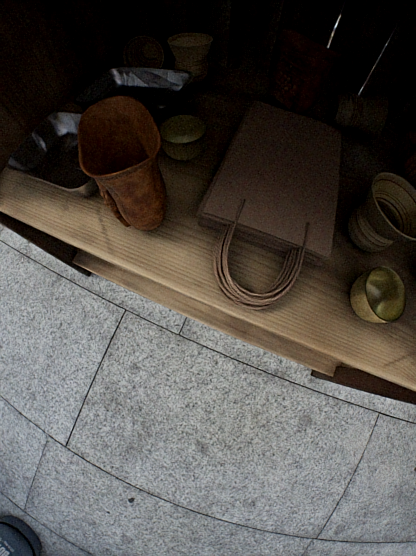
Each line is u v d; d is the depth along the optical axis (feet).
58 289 2.580
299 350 1.937
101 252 0.922
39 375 2.310
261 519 1.859
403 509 1.712
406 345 0.801
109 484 1.987
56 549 1.652
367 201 0.712
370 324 0.831
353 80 1.088
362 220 0.785
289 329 0.835
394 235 0.651
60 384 2.290
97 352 2.391
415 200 0.679
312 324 0.838
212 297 0.869
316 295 0.866
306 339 0.823
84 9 0.848
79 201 0.993
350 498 1.861
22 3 0.533
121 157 0.793
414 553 1.414
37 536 1.683
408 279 0.879
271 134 0.944
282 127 0.959
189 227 0.945
